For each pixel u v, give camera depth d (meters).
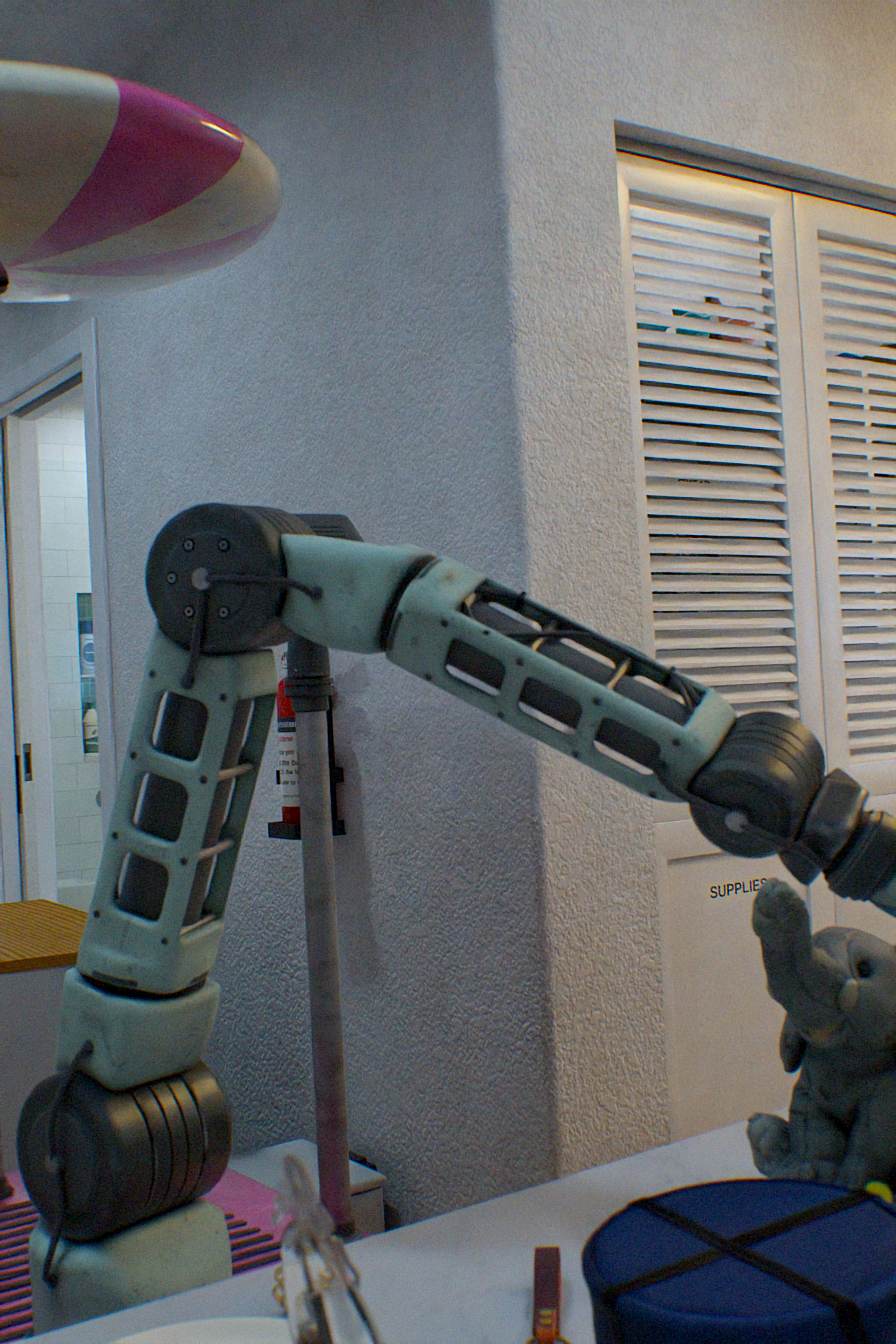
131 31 2.978
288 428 2.608
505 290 2.078
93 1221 1.111
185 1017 1.141
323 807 1.481
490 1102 2.157
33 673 4.084
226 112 2.779
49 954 2.373
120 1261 1.114
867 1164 1.104
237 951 2.833
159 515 3.080
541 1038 2.053
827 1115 1.144
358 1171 2.325
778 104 2.413
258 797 2.742
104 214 1.437
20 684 4.026
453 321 2.182
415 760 2.298
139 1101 1.136
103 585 3.316
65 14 2.887
